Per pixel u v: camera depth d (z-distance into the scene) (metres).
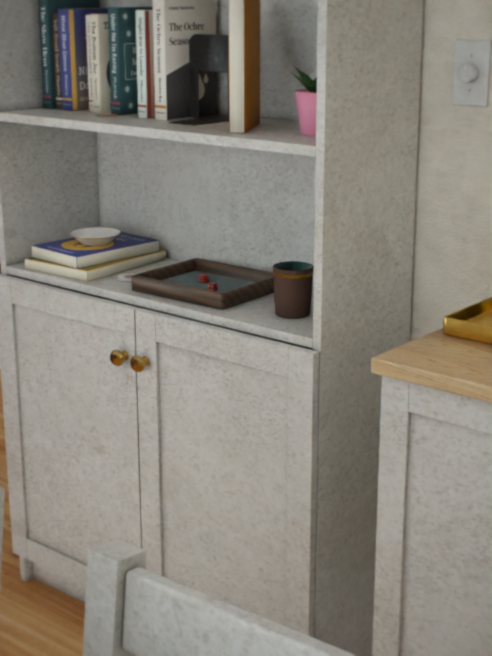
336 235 1.959
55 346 2.443
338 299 1.999
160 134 2.125
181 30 2.249
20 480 2.622
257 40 2.131
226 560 2.241
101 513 2.466
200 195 2.479
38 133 2.518
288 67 2.251
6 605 2.632
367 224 2.026
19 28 2.427
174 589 0.903
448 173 2.088
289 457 2.062
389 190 2.060
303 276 2.086
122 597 0.936
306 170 2.278
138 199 2.606
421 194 2.135
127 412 2.325
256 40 2.122
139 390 2.286
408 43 2.021
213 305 2.176
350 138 1.938
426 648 1.835
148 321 2.225
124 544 0.959
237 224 2.428
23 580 2.739
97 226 2.704
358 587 2.235
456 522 1.743
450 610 1.787
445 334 1.871
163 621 0.910
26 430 2.578
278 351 2.023
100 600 0.940
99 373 2.368
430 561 1.792
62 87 2.442
